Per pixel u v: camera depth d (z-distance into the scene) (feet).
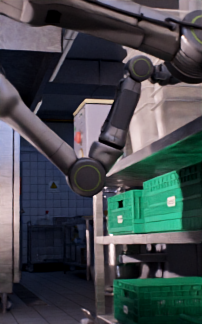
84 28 3.167
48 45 15.355
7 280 14.239
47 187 35.821
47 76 17.602
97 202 8.982
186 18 3.160
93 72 25.554
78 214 36.031
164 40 3.149
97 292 8.761
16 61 19.394
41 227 34.631
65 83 25.196
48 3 3.008
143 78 4.846
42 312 13.999
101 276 8.814
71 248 35.589
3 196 14.538
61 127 36.644
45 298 17.519
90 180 4.780
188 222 5.517
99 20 3.095
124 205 7.699
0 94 4.618
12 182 14.651
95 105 9.970
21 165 35.616
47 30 15.415
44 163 36.013
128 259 9.446
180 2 11.888
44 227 34.775
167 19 3.130
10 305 14.489
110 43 23.746
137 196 7.294
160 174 7.794
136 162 6.519
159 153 5.914
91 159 4.797
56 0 3.017
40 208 35.510
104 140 4.859
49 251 35.230
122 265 9.622
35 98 20.245
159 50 3.219
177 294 7.050
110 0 3.101
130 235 6.995
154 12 3.153
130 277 9.687
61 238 35.536
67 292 19.458
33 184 35.643
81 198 36.237
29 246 34.984
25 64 19.741
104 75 25.659
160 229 6.342
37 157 35.967
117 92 4.895
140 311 6.912
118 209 7.945
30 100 23.039
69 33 18.996
